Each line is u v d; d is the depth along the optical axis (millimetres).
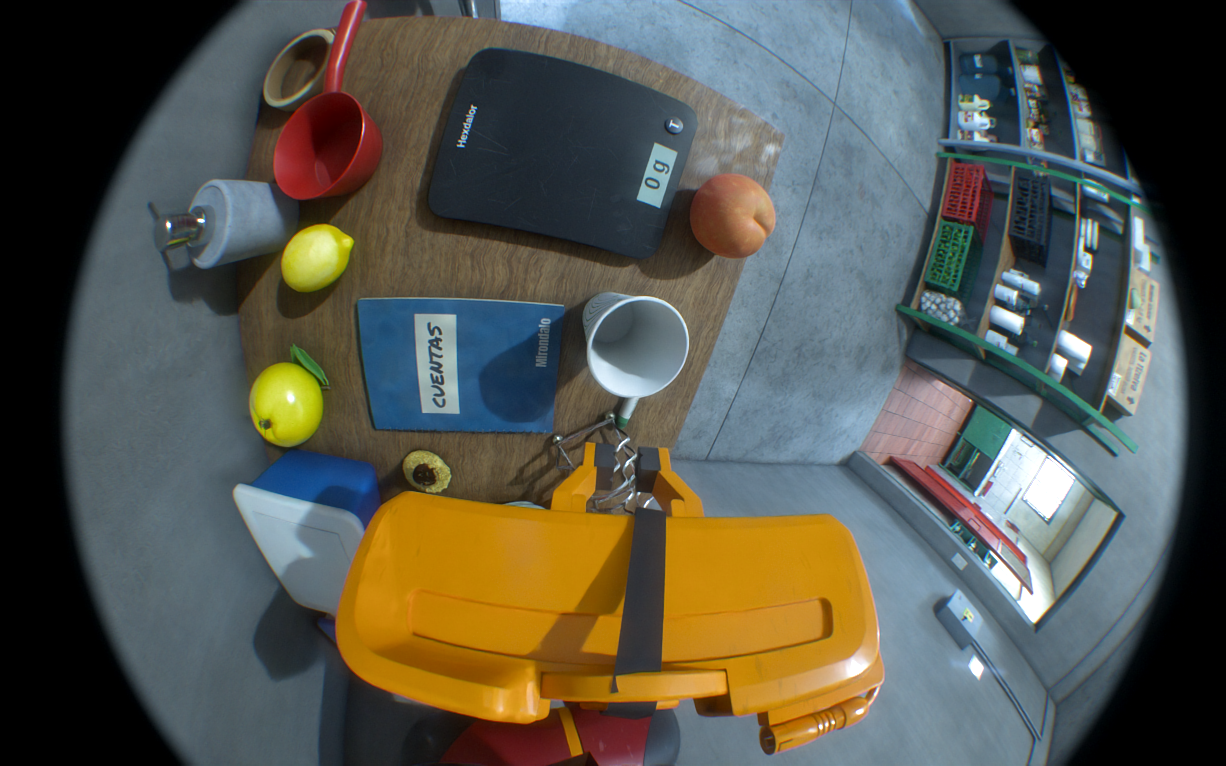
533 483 404
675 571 98
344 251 187
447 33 127
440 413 310
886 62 697
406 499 103
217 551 144
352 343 253
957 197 1035
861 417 2043
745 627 85
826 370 1671
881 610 950
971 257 1198
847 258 1323
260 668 149
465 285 266
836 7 509
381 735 313
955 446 3588
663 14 582
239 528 192
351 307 236
